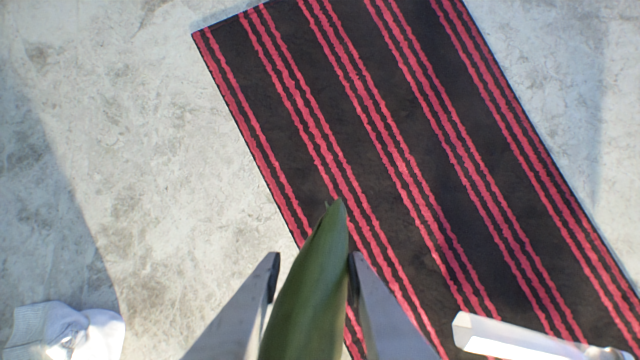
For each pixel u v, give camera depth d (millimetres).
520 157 489
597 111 504
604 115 503
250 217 472
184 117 490
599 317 460
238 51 505
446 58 509
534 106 503
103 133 485
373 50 509
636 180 490
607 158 494
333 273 165
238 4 518
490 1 526
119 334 433
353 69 504
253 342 117
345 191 477
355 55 507
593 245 473
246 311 125
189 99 494
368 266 164
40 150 479
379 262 464
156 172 478
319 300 156
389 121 494
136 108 491
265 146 485
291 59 504
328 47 508
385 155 486
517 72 510
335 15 516
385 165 484
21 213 466
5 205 468
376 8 519
